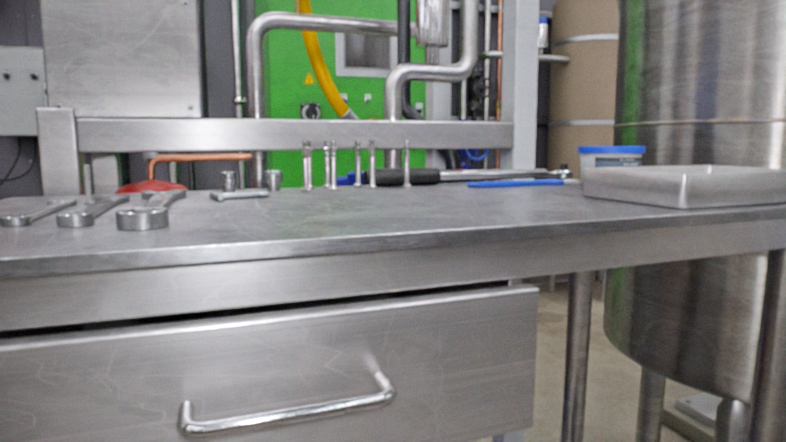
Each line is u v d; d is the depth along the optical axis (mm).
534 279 3606
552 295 3353
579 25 2969
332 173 713
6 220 407
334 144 708
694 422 1679
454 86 3228
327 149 759
